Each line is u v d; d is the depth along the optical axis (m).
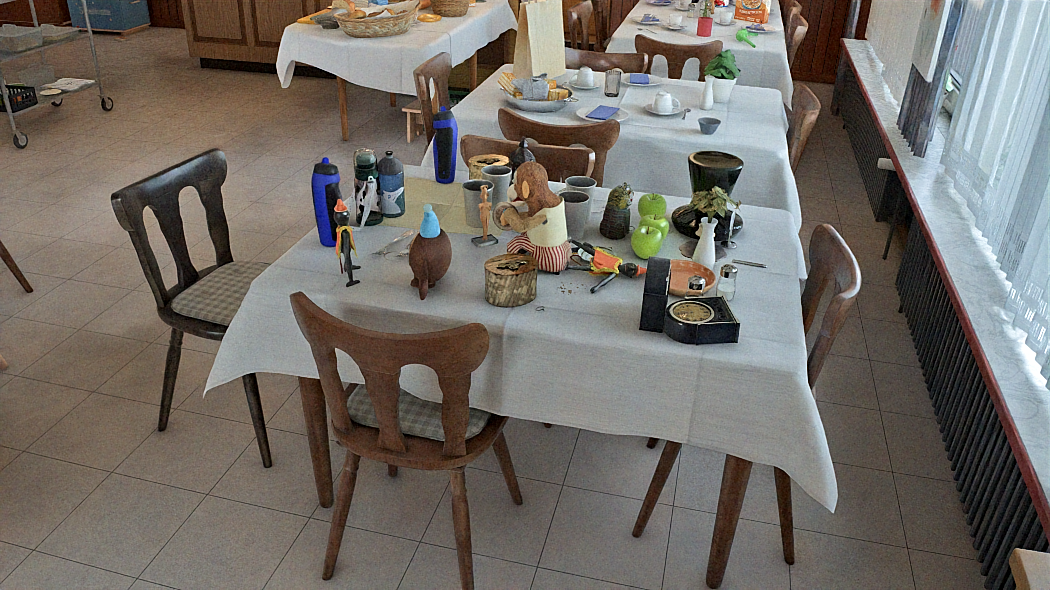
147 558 2.146
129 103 5.730
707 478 2.495
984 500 2.038
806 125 3.129
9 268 3.283
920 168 3.234
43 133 5.130
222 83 6.230
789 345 1.762
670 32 4.654
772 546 2.256
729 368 1.714
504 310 1.855
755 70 4.392
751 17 5.021
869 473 2.531
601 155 2.972
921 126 3.221
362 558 2.178
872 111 3.966
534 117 3.140
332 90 6.121
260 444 2.450
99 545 2.177
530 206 1.954
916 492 2.459
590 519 2.331
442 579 2.125
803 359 1.719
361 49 4.197
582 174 2.640
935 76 3.118
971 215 2.827
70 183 4.407
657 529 2.303
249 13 6.249
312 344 1.785
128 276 3.504
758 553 2.232
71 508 2.292
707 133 3.015
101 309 3.256
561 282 1.981
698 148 2.959
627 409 1.817
